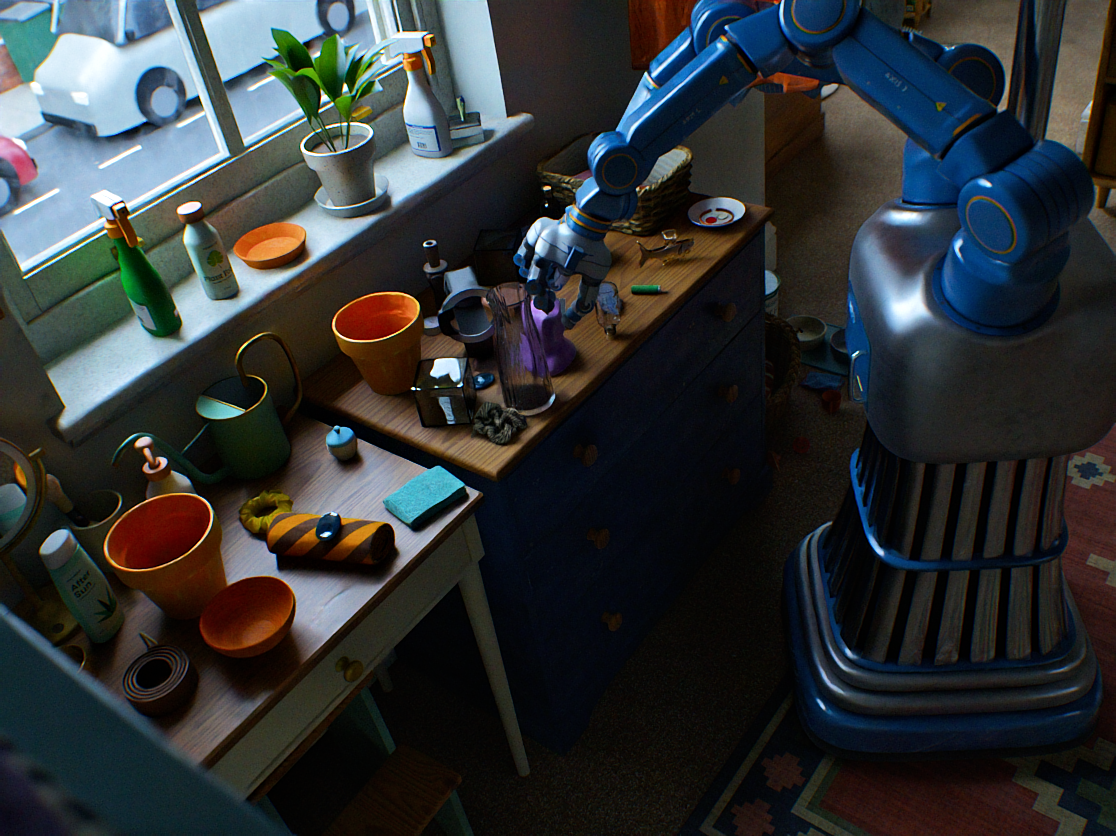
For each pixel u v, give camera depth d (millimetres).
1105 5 4475
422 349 1774
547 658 1835
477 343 1718
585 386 1634
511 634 1820
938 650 1738
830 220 3372
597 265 1417
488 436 1550
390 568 1397
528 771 1955
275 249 1707
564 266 1413
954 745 1800
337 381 1735
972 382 1355
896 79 1207
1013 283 1221
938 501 1561
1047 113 1281
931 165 1447
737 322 2043
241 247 1703
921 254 1414
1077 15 4424
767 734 1959
